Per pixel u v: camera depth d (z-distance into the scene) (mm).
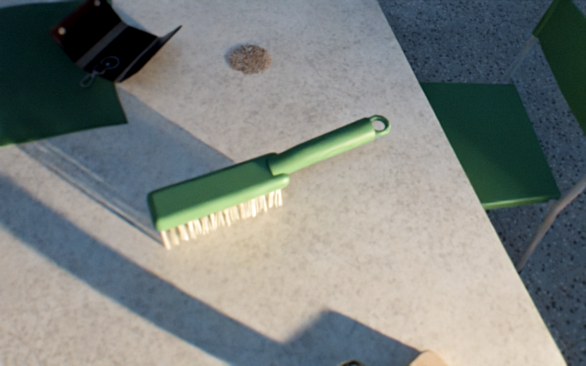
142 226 490
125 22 711
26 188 475
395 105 734
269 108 666
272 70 722
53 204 473
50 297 402
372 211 587
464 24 2005
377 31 856
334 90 725
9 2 668
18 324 372
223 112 639
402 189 623
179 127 601
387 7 1959
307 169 609
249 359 422
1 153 493
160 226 443
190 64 686
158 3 763
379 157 653
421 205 612
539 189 993
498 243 596
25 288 399
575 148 1620
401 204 606
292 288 489
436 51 1827
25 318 379
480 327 507
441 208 616
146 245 476
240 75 697
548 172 1034
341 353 451
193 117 619
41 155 510
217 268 482
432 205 616
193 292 455
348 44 811
